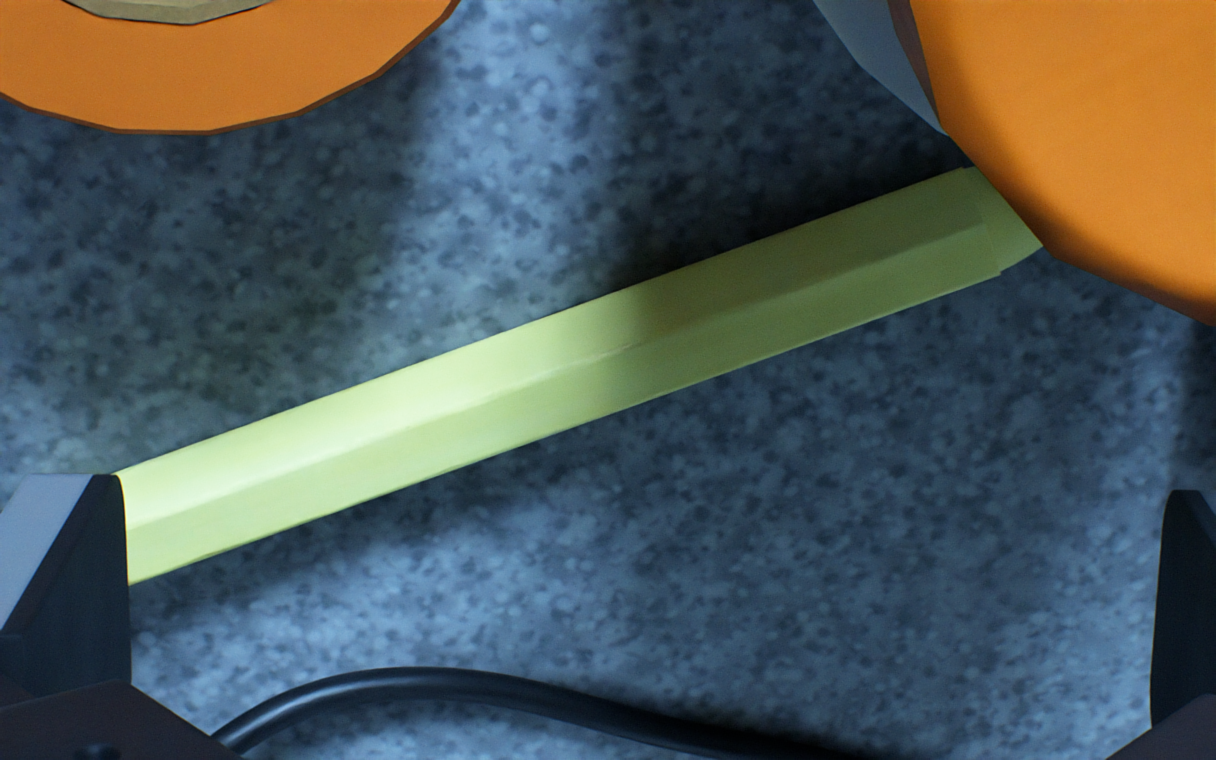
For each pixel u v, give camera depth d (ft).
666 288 0.904
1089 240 0.534
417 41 0.729
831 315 0.900
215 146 0.883
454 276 0.921
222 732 0.973
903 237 0.891
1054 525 1.010
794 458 0.979
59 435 0.937
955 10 0.503
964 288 0.948
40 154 0.877
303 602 0.989
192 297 0.913
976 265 0.895
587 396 0.906
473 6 0.867
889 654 1.035
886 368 0.962
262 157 0.887
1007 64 0.512
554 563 0.992
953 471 0.991
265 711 0.975
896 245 0.890
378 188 0.899
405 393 0.910
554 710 1.013
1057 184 0.526
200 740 0.460
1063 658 1.047
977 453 0.988
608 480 0.975
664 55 0.884
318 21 0.721
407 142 0.890
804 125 0.904
